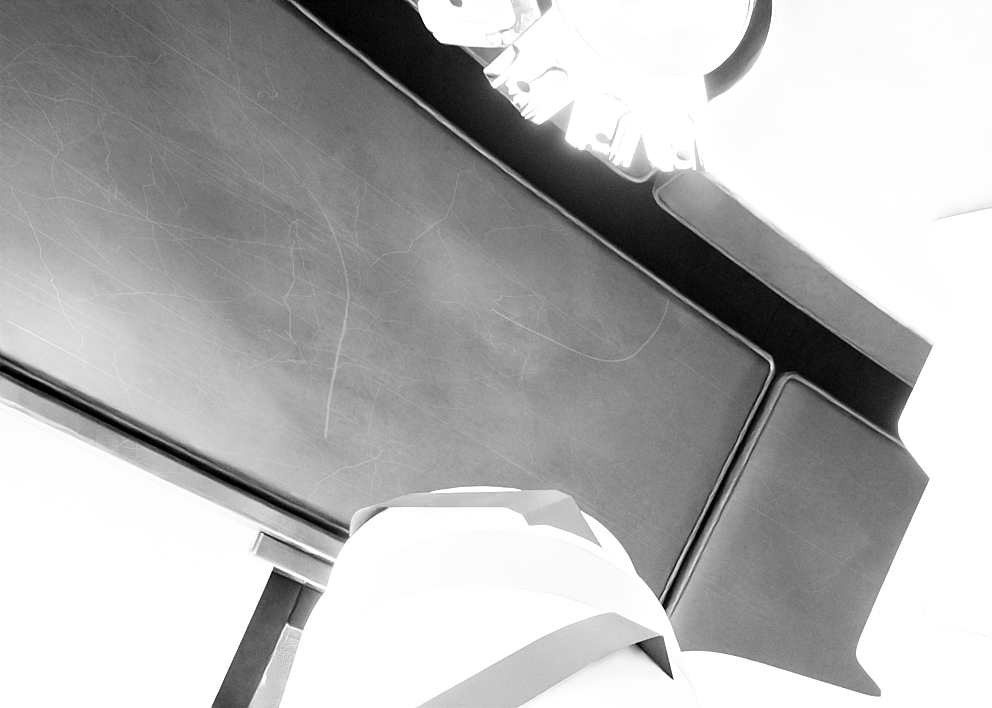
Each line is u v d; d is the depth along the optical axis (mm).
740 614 1031
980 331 371
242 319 791
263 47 771
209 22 758
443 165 835
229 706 1004
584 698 106
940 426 405
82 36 729
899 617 371
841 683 1100
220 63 764
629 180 919
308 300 812
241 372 797
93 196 746
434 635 119
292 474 834
